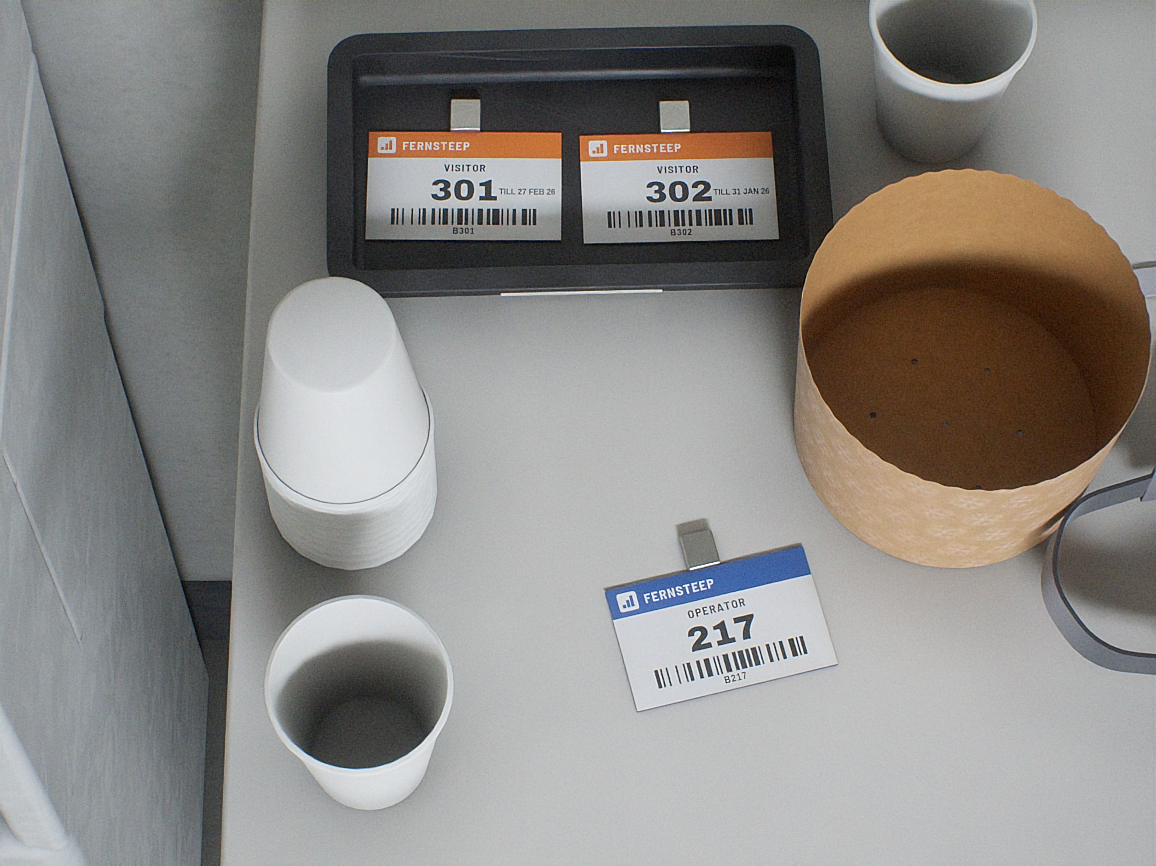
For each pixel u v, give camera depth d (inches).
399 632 45.19
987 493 45.18
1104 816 46.95
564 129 51.65
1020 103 52.26
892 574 48.57
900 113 50.23
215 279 65.21
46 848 58.01
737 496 49.07
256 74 57.22
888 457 49.36
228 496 76.47
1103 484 49.30
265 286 50.46
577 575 48.44
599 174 51.24
